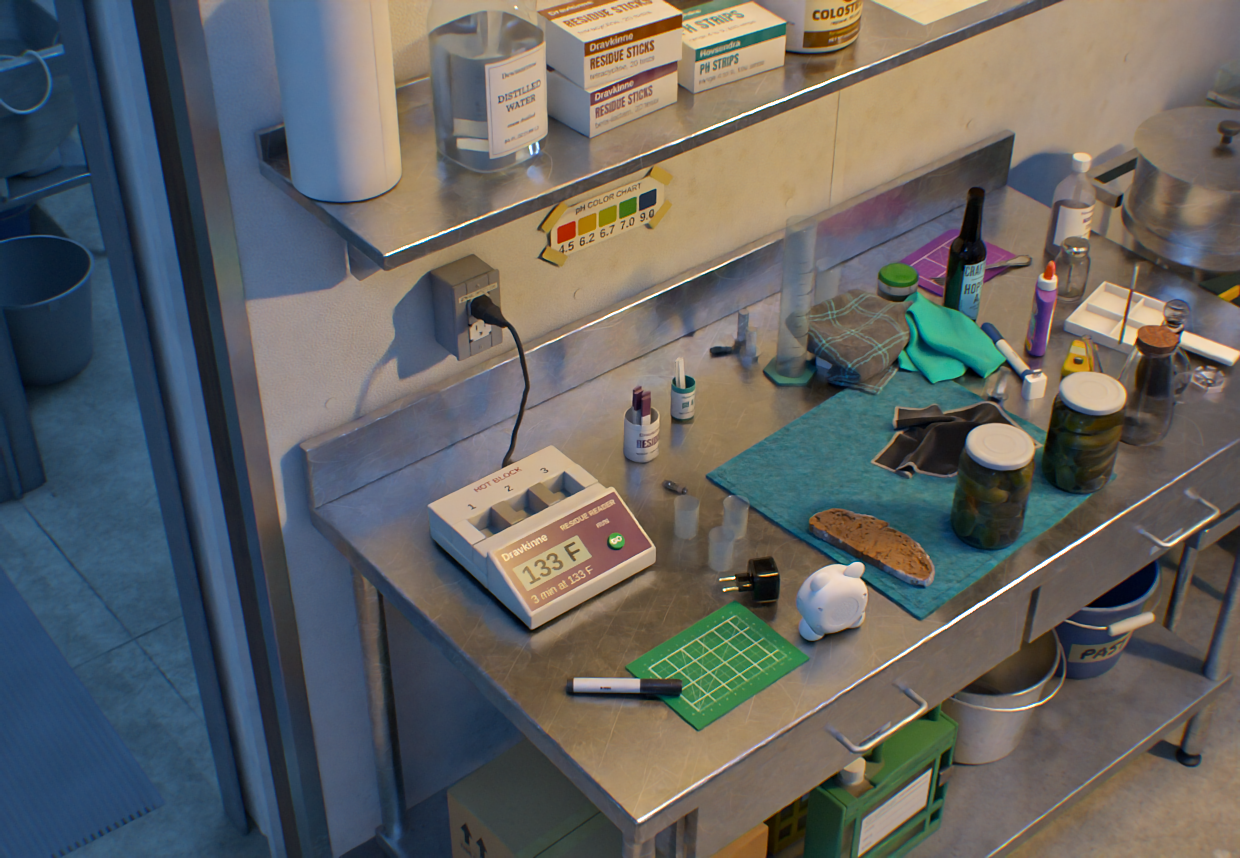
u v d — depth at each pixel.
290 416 2.249
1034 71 2.936
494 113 1.939
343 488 2.338
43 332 3.891
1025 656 2.893
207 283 2.092
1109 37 3.030
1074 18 2.934
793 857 2.696
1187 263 2.777
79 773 3.097
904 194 2.825
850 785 2.492
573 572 2.170
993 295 2.736
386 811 2.677
